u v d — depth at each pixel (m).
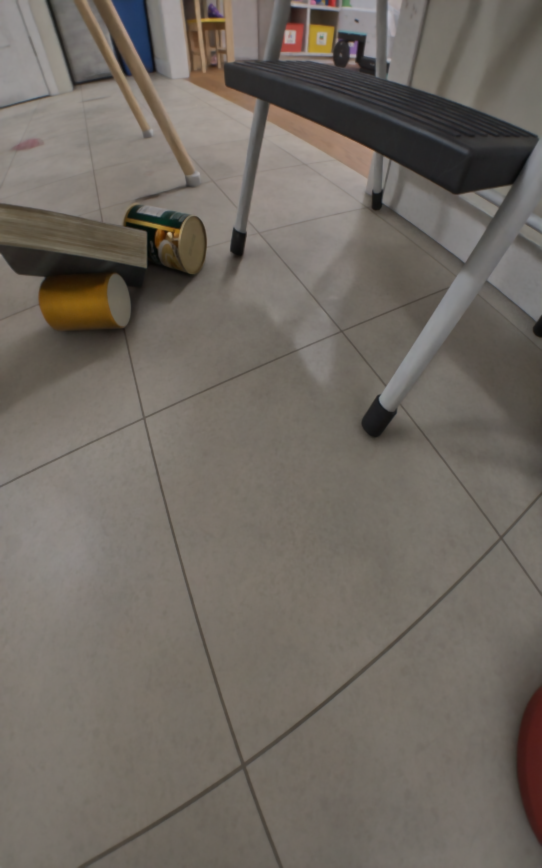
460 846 0.151
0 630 0.206
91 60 1.794
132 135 0.935
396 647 0.216
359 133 0.185
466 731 0.186
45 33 1.416
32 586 0.226
